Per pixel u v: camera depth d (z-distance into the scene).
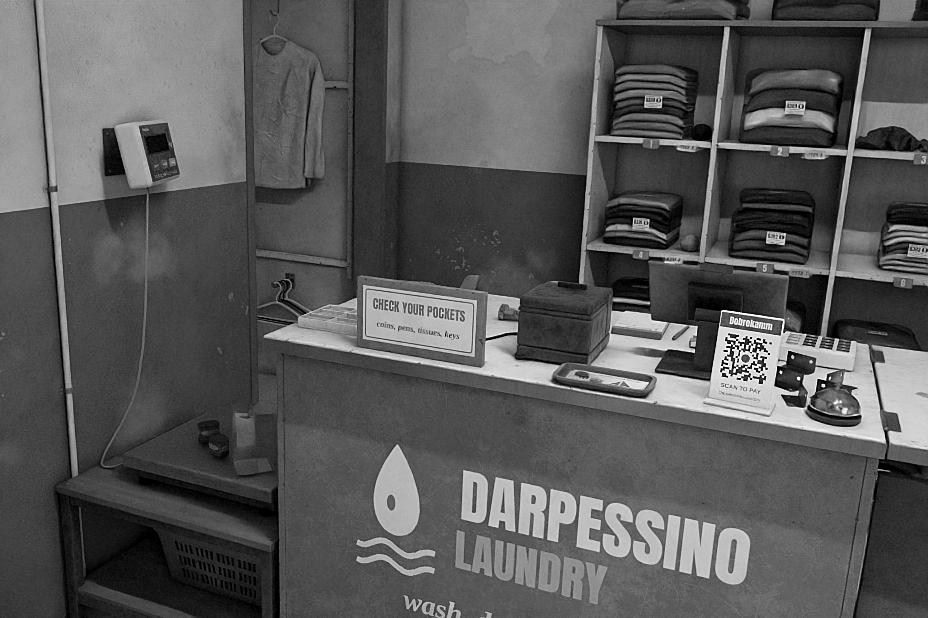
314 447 1.818
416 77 3.617
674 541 1.545
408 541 1.774
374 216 3.630
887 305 3.083
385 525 1.788
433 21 3.536
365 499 1.794
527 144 3.489
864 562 1.445
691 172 3.251
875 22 2.561
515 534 1.671
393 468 1.750
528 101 3.450
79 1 2.049
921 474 3.097
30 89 1.954
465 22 3.483
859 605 1.462
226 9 2.545
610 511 1.581
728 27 2.732
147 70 2.282
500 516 1.675
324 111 3.822
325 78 3.785
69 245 2.116
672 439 1.506
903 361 1.760
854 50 2.955
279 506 1.890
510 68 3.451
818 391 1.433
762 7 3.047
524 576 1.683
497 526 1.682
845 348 1.777
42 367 2.087
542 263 3.571
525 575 1.681
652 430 1.517
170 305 2.485
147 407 2.450
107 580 2.262
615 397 1.493
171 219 2.442
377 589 1.832
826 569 1.449
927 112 2.909
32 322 2.043
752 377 1.446
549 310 1.629
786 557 1.471
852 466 1.397
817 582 1.459
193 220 2.530
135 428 2.416
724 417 1.425
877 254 3.061
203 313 2.628
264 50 3.737
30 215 1.998
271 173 3.867
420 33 3.569
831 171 3.062
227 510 2.062
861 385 1.598
